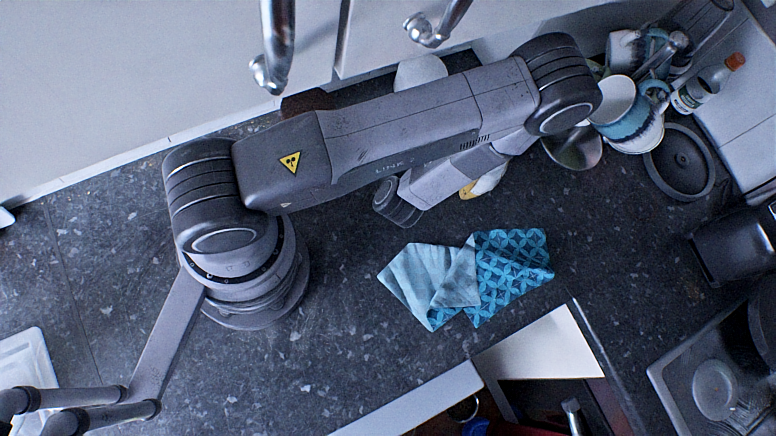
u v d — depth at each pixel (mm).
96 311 717
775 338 865
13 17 160
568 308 896
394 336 789
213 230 414
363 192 863
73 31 182
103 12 181
